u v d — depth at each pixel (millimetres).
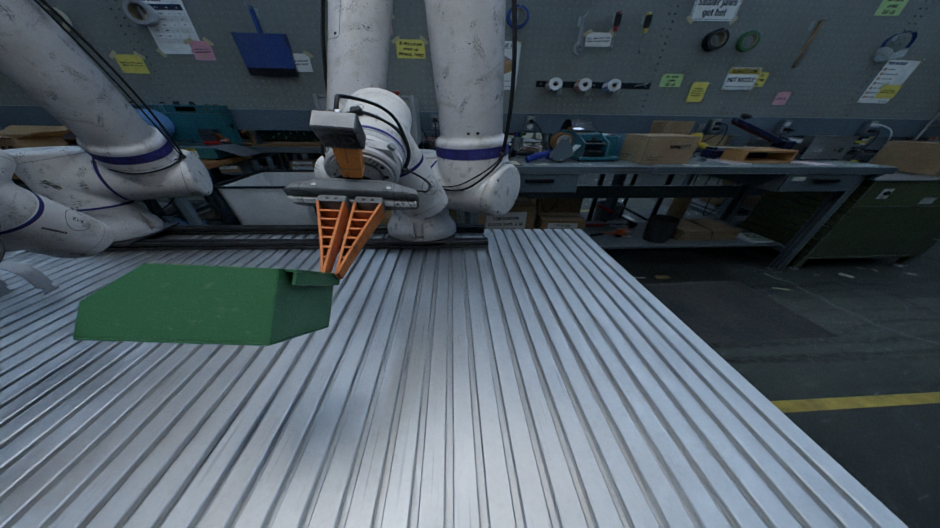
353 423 394
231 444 367
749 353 1408
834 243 2034
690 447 371
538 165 1482
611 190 2315
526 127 1958
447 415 417
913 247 2109
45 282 653
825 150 1774
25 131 1495
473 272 768
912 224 1972
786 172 1575
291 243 865
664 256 2359
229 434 378
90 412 403
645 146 1516
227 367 476
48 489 327
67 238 477
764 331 1546
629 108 1965
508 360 497
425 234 849
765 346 1453
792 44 1796
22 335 535
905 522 828
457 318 596
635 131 2062
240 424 390
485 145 620
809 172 1584
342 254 321
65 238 474
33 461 346
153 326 226
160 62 1653
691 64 1828
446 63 533
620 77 1847
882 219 1928
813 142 1737
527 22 1647
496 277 747
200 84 1729
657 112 1993
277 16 1564
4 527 295
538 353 513
